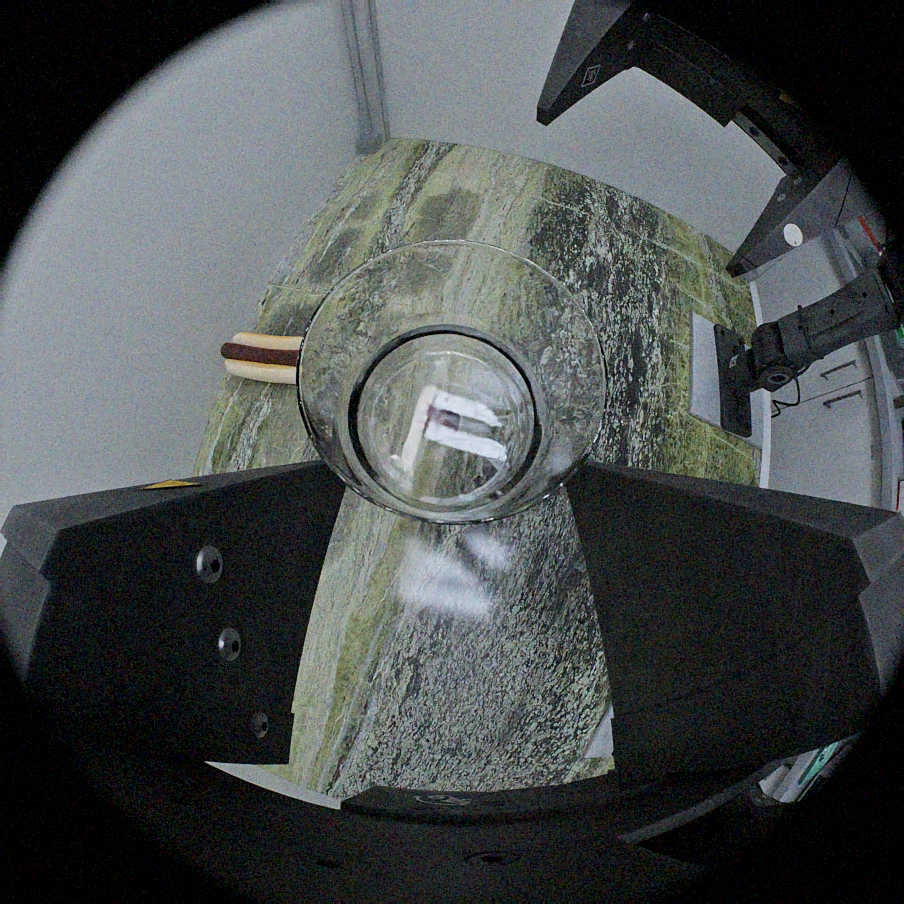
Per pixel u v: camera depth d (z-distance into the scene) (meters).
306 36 0.147
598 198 0.478
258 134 0.239
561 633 0.386
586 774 0.352
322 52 0.199
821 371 0.550
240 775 0.293
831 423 0.508
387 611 0.385
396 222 0.454
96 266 0.141
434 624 0.384
